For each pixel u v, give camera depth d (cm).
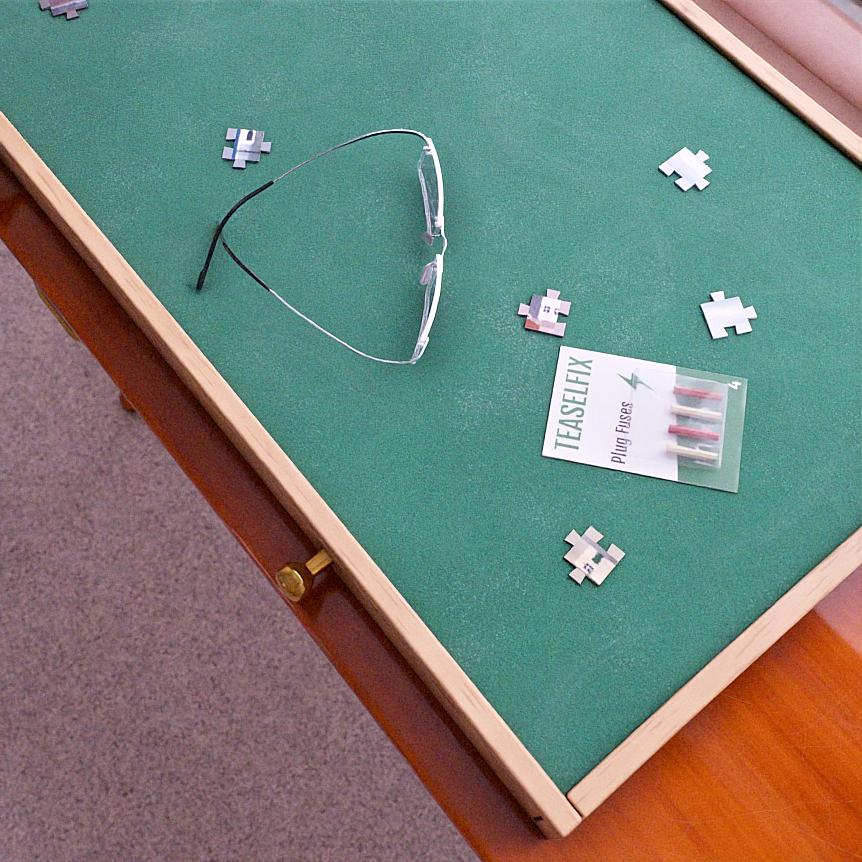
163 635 121.2
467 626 44.2
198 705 118.0
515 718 42.7
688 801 46.2
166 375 54.8
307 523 47.4
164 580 123.9
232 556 125.0
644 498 46.5
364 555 45.1
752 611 44.5
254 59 56.9
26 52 57.0
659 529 45.9
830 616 49.5
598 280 51.2
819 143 54.4
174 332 49.6
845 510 46.3
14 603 122.9
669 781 46.5
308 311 50.5
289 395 48.7
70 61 56.8
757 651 43.3
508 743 41.9
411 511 46.3
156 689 118.8
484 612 44.5
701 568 45.2
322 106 55.6
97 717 117.6
